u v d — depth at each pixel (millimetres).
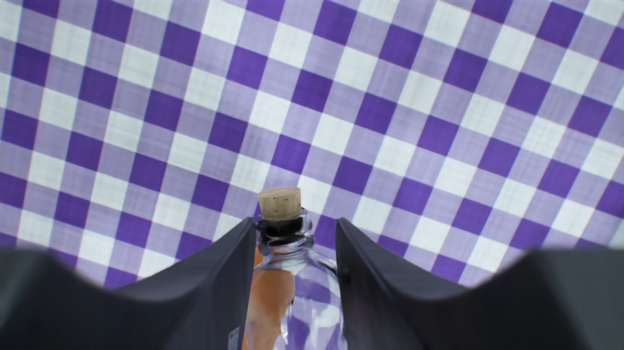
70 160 208
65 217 215
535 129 201
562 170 206
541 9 188
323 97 199
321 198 211
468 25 190
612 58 193
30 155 207
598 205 210
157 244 218
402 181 208
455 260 218
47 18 192
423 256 218
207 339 78
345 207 212
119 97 200
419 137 203
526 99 198
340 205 212
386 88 198
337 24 191
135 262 221
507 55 193
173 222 215
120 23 192
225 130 203
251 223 131
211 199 212
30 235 218
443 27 191
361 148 205
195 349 70
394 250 217
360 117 201
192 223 215
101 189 211
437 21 190
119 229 216
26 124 204
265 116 201
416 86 197
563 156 204
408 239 216
